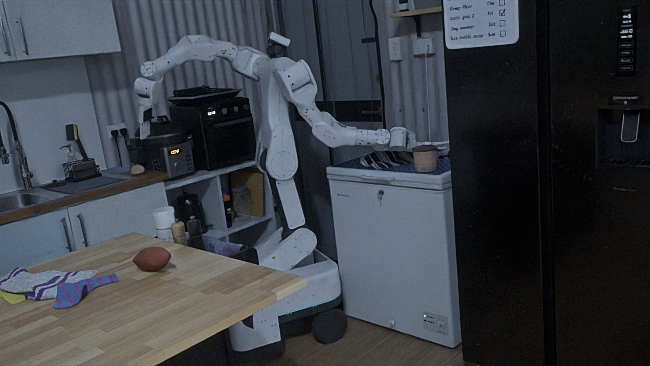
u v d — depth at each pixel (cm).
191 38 287.3
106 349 119.1
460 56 222.1
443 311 273.8
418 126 322.8
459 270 246.2
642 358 203.8
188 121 343.8
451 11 219.2
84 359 116.1
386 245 287.8
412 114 325.3
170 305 136.7
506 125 216.3
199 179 333.7
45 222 262.9
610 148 201.2
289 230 296.3
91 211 277.6
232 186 388.4
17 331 132.7
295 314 282.3
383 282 295.3
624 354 207.7
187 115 343.0
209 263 161.4
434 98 313.3
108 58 329.7
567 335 220.4
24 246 257.4
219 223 351.6
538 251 219.9
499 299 236.5
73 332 128.8
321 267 292.9
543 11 202.0
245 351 275.2
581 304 213.7
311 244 297.1
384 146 276.6
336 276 290.9
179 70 363.5
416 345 284.5
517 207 221.3
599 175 198.3
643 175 189.1
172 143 324.3
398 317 294.1
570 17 192.4
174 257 169.5
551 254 221.7
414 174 265.7
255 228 392.0
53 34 276.5
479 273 239.9
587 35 190.3
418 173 265.9
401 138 273.9
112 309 138.4
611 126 199.3
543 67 206.5
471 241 238.7
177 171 326.3
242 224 361.6
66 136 315.1
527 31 202.8
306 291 282.2
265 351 279.1
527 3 200.6
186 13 365.3
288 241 291.8
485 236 233.7
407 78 321.5
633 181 191.6
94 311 138.5
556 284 218.3
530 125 210.1
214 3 379.3
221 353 169.8
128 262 169.8
